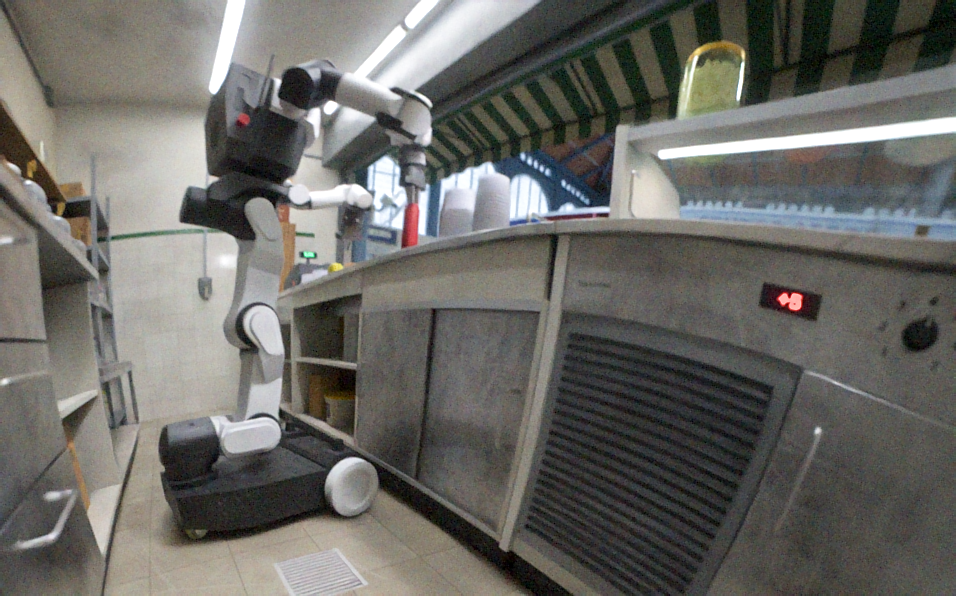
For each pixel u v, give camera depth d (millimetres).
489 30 567
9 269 256
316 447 1283
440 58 798
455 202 699
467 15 567
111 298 1930
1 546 285
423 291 892
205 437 974
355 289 1180
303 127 548
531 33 528
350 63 1028
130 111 1082
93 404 962
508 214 644
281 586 914
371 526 1202
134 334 2228
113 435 1819
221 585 900
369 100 442
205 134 534
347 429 1833
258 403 1049
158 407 2676
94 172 998
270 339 919
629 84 694
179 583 893
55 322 740
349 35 800
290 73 369
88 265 622
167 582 892
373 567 1008
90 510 979
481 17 542
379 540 1130
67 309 740
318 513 1260
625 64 604
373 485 1237
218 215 651
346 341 1554
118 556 976
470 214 719
